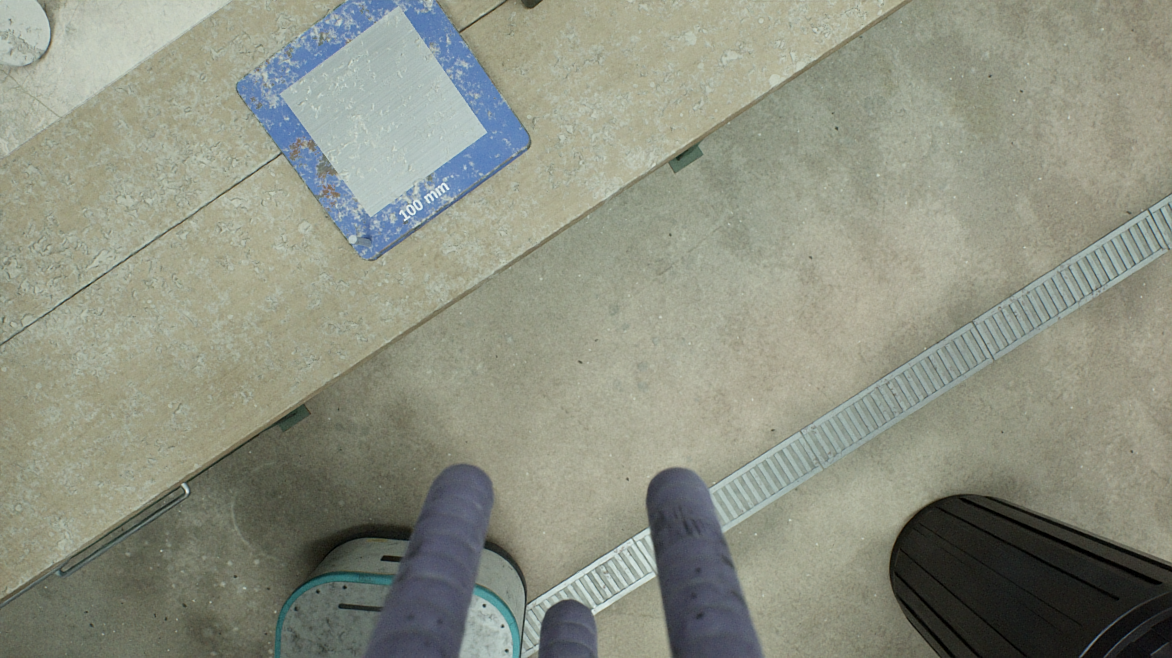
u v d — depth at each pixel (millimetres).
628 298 1310
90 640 1358
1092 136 1302
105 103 433
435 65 425
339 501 1340
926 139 1292
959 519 1269
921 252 1319
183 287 449
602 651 1400
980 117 1290
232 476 1327
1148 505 1401
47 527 466
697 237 1300
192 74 432
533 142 445
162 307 450
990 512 1250
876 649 1421
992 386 1358
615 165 449
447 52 425
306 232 447
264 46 432
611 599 1382
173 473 464
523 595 1260
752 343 1329
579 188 450
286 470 1329
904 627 1417
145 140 436
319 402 1314
